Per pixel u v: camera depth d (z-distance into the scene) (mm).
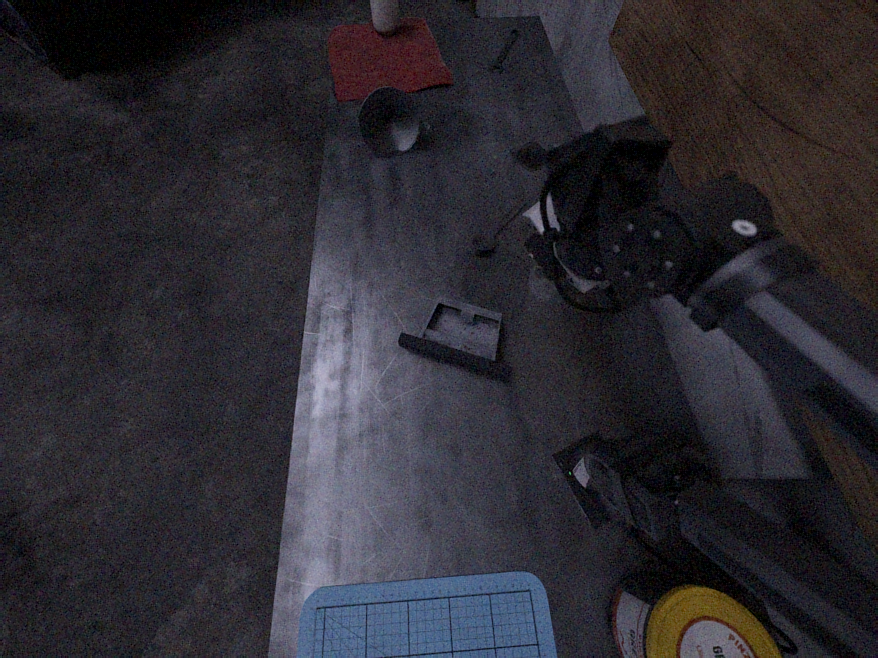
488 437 493
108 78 2288
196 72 2318
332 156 746
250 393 1370
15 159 1951
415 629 399
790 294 168
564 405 513
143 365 1420
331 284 605
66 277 1607
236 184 1867
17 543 1150
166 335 1479
